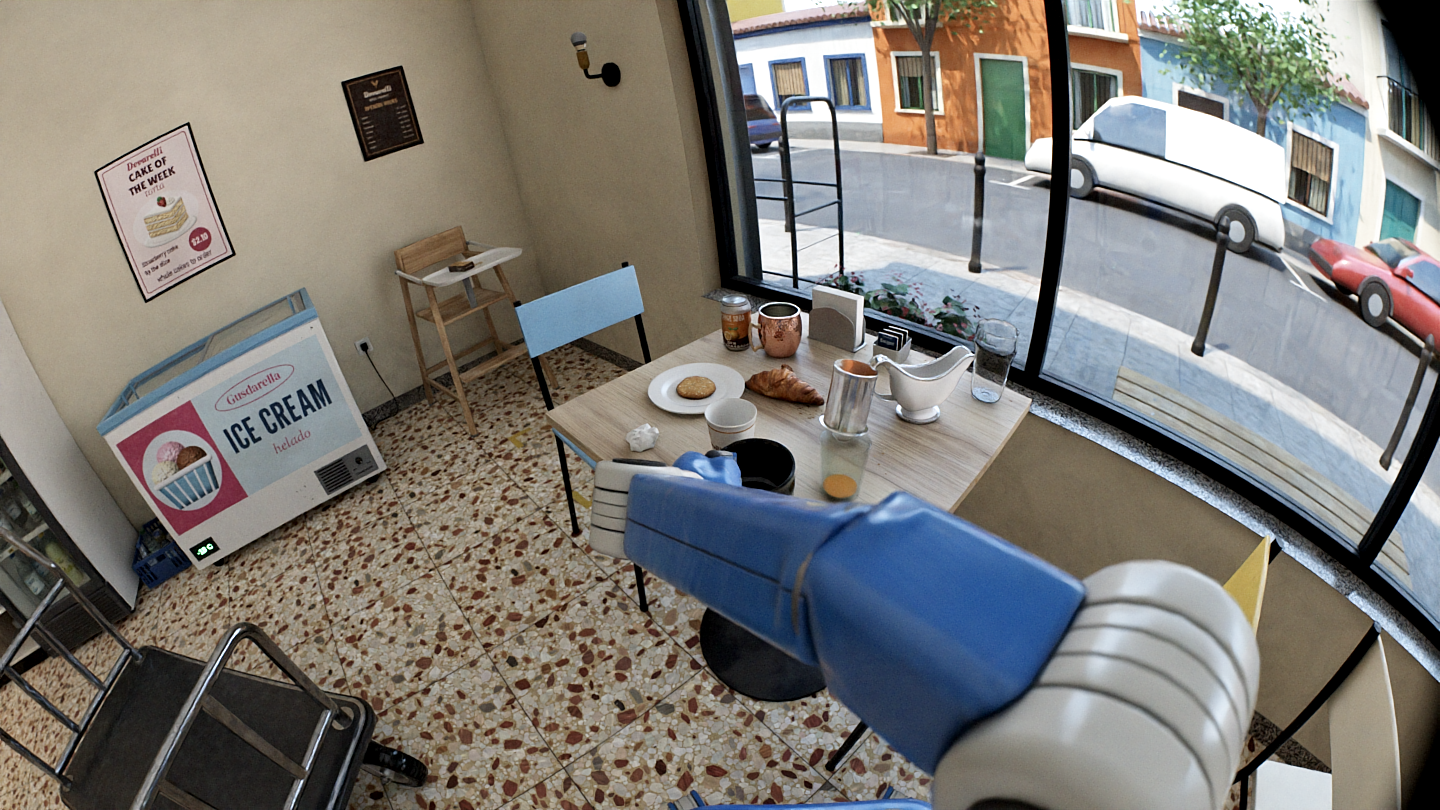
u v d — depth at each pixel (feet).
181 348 6.890
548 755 3.801
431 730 4.158
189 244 6.319
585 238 7.971
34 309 5.086
